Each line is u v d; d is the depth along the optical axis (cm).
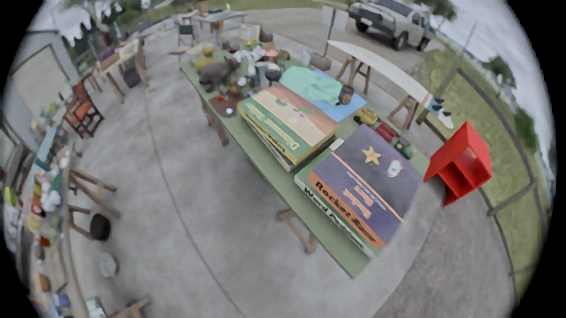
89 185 130.6
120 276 87.6
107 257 90.2
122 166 147.6
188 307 86.7
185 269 103.2
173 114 188.4
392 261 106.1
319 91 89.9
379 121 80.6
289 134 60.3
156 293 87.9
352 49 162.7
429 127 181.2
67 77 222.3
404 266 102.0
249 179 145.2
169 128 175.9
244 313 89.1
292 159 58.6
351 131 75.5
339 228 52.9
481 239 94.6
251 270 107.2
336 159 45.6
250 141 70.9
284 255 113.7
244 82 90.3
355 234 46.9
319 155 61.7
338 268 107.4
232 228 123.2
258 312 90.1
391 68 143.7
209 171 148.2
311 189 54.8
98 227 97.3
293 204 57.4
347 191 40.7
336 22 177.6
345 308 89.6
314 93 86.6
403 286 92.4
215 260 109.5
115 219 115.7
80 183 75.3
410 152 62.3
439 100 119.9
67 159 63.7
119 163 149.5
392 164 45.1
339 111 82.4
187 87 219.1
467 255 90.7
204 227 122.2
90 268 80.3
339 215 50.2
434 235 112.7
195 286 97.0
